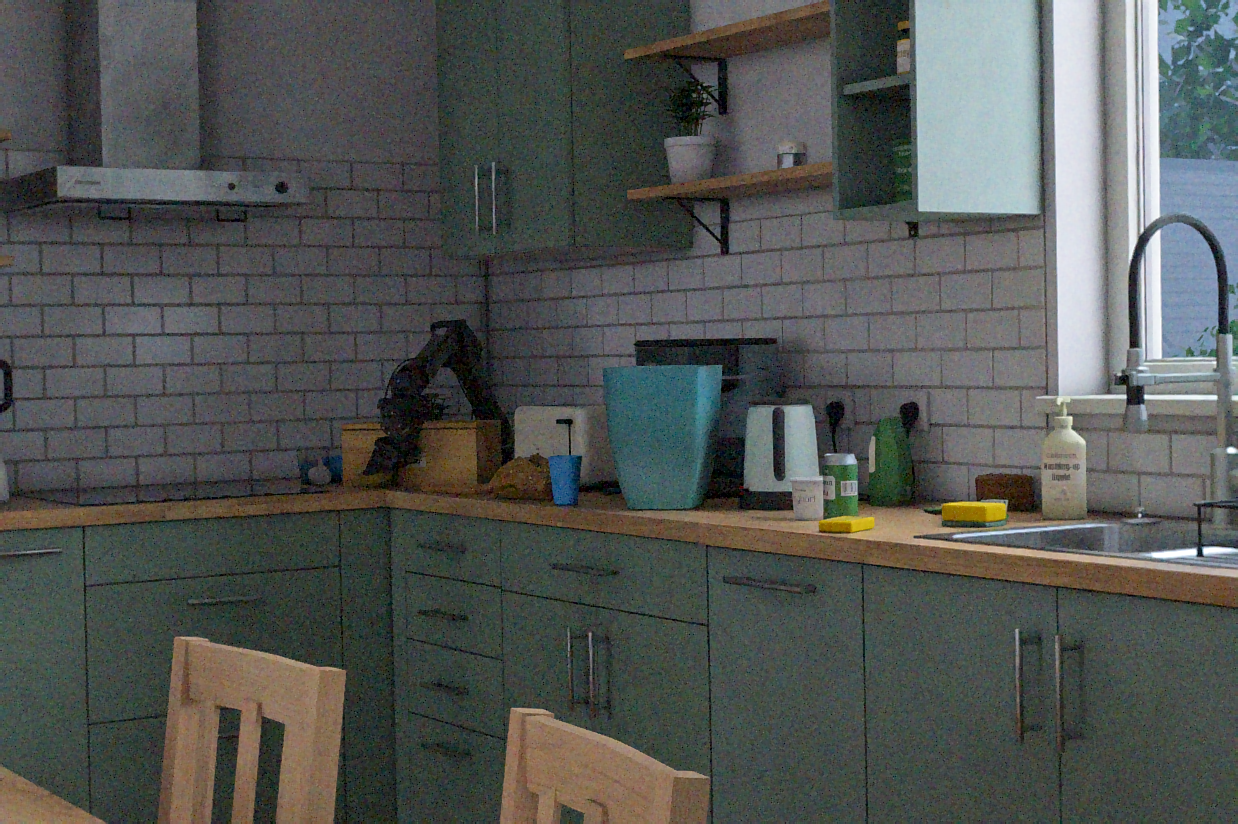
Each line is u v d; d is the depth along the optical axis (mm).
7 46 5077
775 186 4467
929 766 3329
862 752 3472
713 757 3841
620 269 5184
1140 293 3935
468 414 5742
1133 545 3549
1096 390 3964
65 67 5152
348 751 4908
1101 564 2974
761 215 4689
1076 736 3036
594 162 4768
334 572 4884
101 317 5199
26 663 4510
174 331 5298
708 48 4617
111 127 4954
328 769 2414
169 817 2687
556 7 4744
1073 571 3021
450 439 5067
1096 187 3958
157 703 4664
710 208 4857
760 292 4694
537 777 2069
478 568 4587
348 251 5546
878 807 3441
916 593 3343
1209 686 2835
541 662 4365
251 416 5409
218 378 5360
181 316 5307
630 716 4078
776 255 4637
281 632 4817
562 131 4738
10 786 2361
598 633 4169
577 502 4331
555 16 4749
